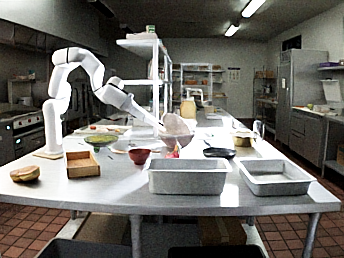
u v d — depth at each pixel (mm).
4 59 4238
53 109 1490
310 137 3995
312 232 964
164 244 1779
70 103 5070
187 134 1691
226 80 9050
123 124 2758
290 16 5373
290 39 6826
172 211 928
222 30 7449
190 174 992
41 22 3235
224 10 5288
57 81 1467
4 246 1998
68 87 1576
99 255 1507
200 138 2065
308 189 976
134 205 934
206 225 1765
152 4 4938
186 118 2599
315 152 3804
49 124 1505
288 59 4983
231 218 1851
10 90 4233
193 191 1008
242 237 1621
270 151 1652
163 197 996
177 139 1687
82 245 1513
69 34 4148
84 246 1512
